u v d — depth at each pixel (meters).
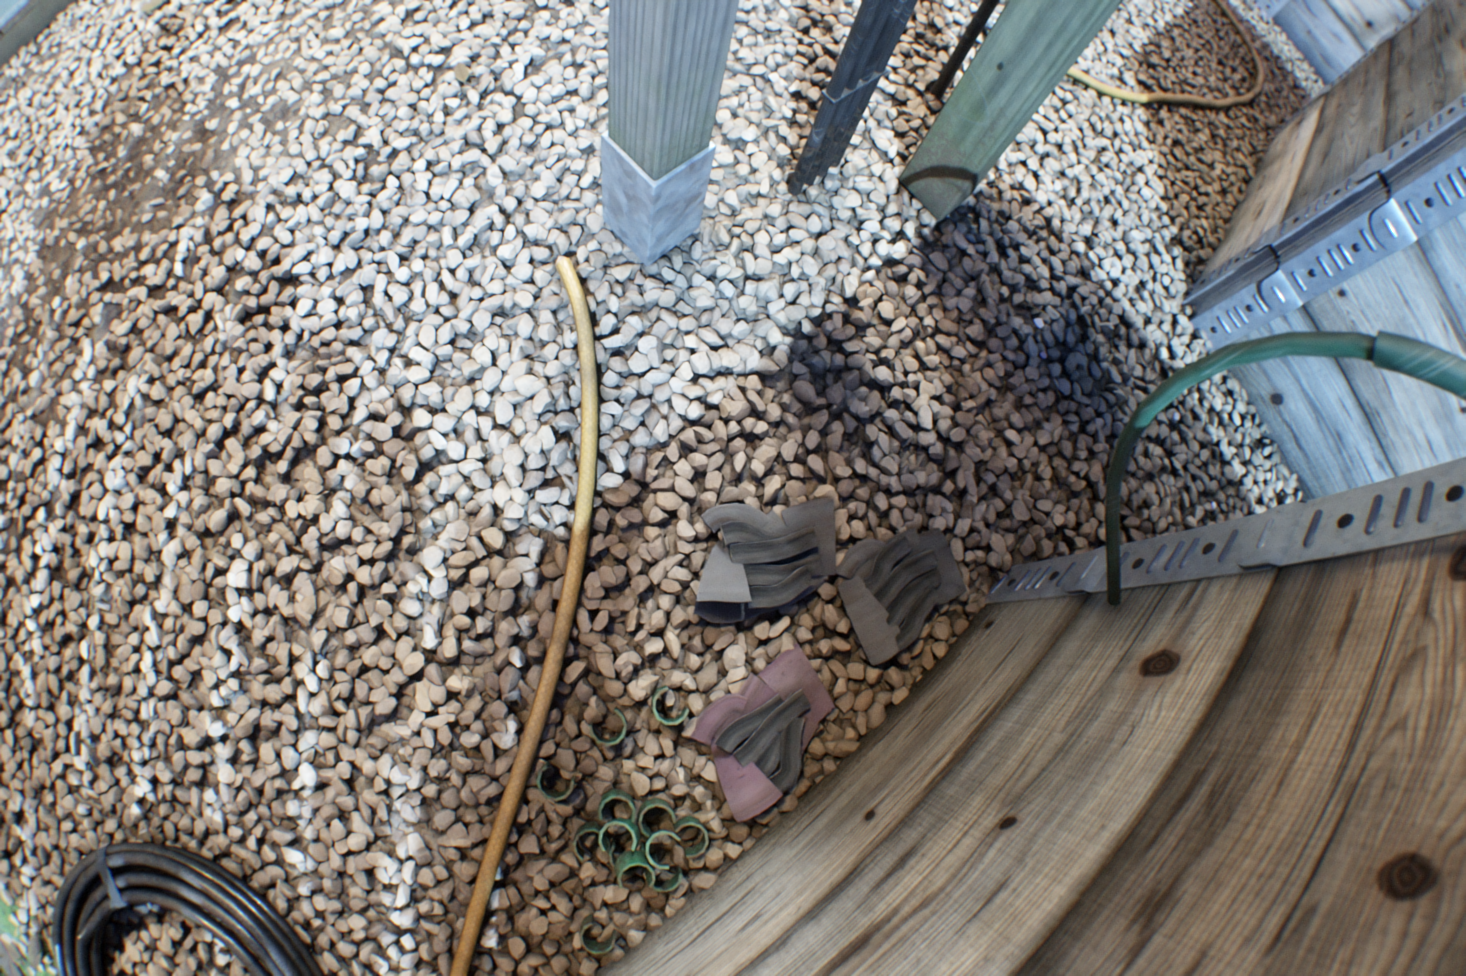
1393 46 0.576
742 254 0.713
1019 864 0.293
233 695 0.540
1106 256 0.790
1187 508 0.735
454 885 0.531
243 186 0.644
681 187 0.583
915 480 0.667
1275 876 0.160
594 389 0.629
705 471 0.646
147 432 0.564
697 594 0.581
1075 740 0.346
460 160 0.677
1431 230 0.402
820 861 0.458
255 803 0.513
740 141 0.753
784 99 0.762
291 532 0.579
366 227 0.654
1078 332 0.758
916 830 0.399
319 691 0.551
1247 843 0.184
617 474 0.632
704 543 0.638
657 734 0.586
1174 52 0.956
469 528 0.606
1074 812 0.294
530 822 0.563
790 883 0.459
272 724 0.528
